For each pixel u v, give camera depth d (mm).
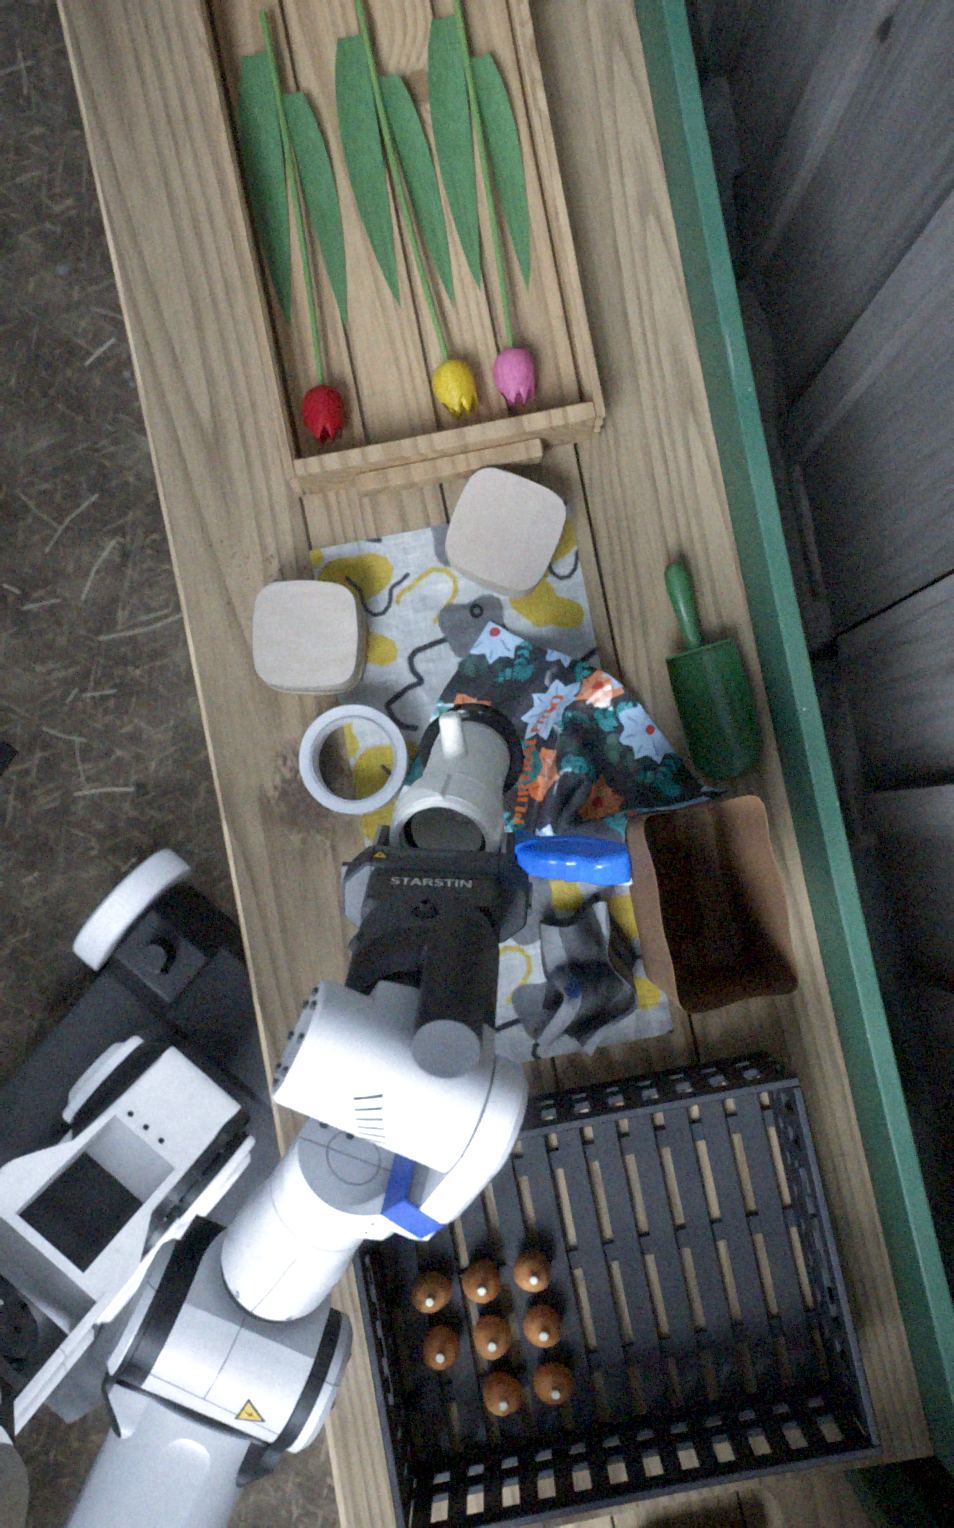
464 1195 676
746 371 1173
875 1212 1234
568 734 1231
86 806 2076
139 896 1877
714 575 1265
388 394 1266
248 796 1256
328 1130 733
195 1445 791
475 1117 653
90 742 2081
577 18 1292
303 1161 715
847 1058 1230
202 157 1287
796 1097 1112
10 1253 1242
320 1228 718
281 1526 2021
